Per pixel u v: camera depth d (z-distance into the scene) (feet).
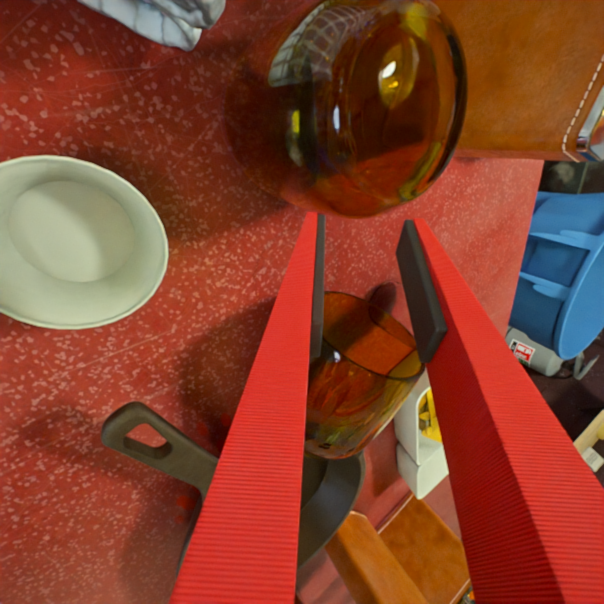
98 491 0.616
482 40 0.471
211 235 0.549
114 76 0.406
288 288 0.171
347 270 0.753
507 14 0.443
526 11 0.423
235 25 0.455
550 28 0.401
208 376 0.653
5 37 0.347
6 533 0.550
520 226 1.125
